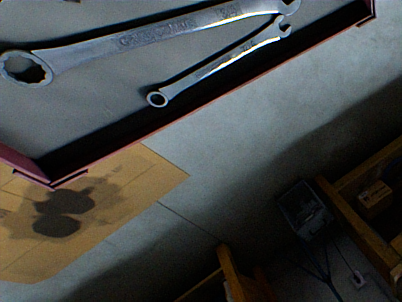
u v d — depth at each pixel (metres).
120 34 0.226
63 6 0.203
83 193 1.007
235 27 0.277
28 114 0.227
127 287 1.420
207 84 0.294
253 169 1.440
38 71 0.216
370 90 1.618
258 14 0.282
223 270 1.532
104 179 1.019
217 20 0.259
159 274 1.500
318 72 1.308
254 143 1.338
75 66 0.226
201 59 0.276
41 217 0.978
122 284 1.388
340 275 1.969
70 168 0.259
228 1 0.256
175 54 0.260
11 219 0.928
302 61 1.218
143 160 1.059
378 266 1.843
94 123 0.257
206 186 1.322
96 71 0.235
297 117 1.403
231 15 0.264
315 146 1.630
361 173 1.763
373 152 2.081
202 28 0.256
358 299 1.840
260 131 1.315
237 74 0.307
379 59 1.504
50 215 0.990
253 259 1.985
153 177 1.126
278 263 2.101
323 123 1.549
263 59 0.315
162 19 0.239
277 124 1.352
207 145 1.188
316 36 0.337
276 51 0.318
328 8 0.325
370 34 1.357
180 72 0.272
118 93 0.253
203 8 0.249
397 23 1.421
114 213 1.124
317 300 1.891
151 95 0.264
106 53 0.227
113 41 0.225
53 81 0.224
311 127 1.510
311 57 1.233
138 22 0.232
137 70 0.251
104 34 0.224
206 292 1.587
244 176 1.432
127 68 0.246
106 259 1.242
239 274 1.553
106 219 1.120
